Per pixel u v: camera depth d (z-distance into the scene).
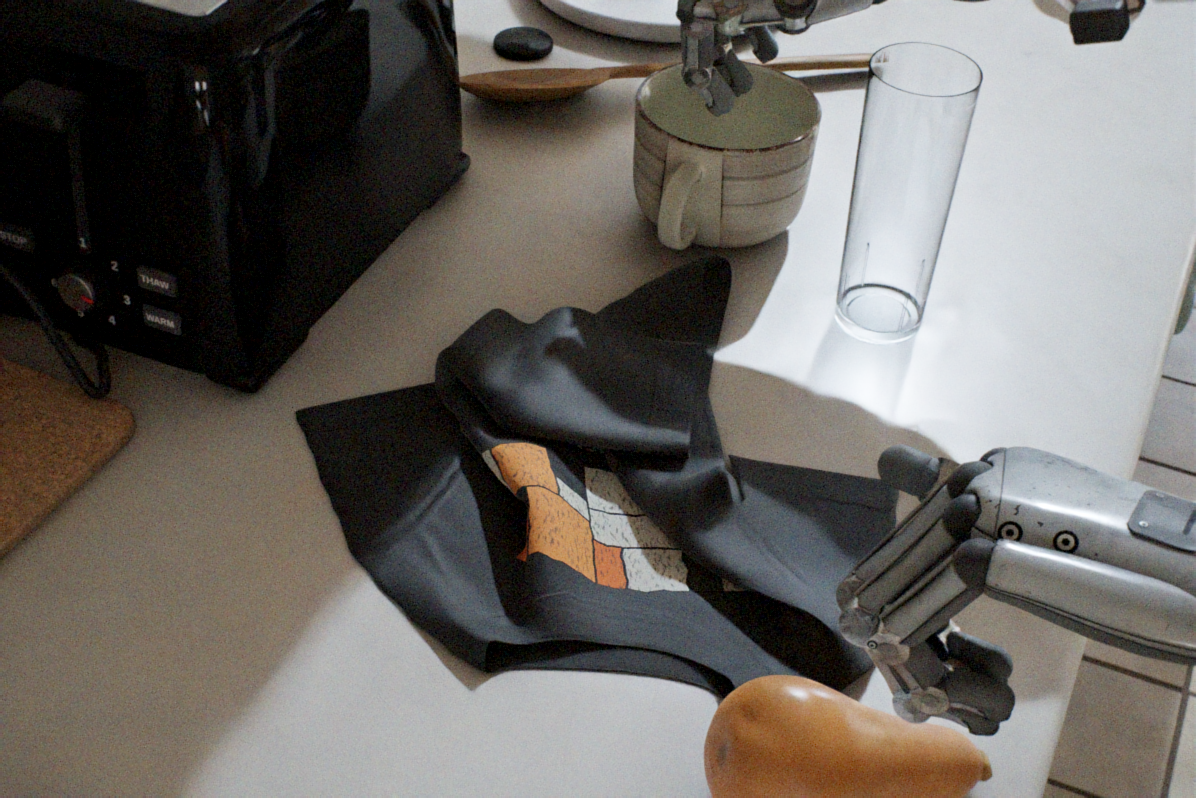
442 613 0.756
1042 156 1.114
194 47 0.776
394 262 0.982
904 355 0.936
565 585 0.764
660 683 0.741
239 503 0.818
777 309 0.964
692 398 0.880
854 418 0.891
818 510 0.831
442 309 0.949
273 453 0.847
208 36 0.779
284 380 0.893
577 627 0.755
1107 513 0.557
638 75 1.137
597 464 0.848
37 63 0.802
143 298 0.853
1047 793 1.849
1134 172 1.103
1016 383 0.922
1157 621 0.529
